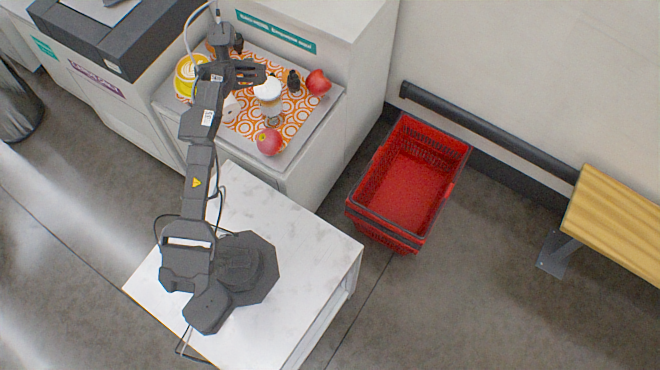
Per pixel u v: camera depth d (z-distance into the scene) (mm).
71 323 1706
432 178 1859
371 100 1734
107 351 1663
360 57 1360
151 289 1194
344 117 1525
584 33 1145
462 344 1675
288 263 1225
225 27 850
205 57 1347
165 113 1416
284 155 1292
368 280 1786
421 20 1472
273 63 1428
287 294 1190
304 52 1369
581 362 1624
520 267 1798
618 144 1380
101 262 1818
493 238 1853
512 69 1417
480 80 1542
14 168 2013
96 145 2059
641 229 1389
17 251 1834
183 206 802
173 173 1991
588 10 1080
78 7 1301
